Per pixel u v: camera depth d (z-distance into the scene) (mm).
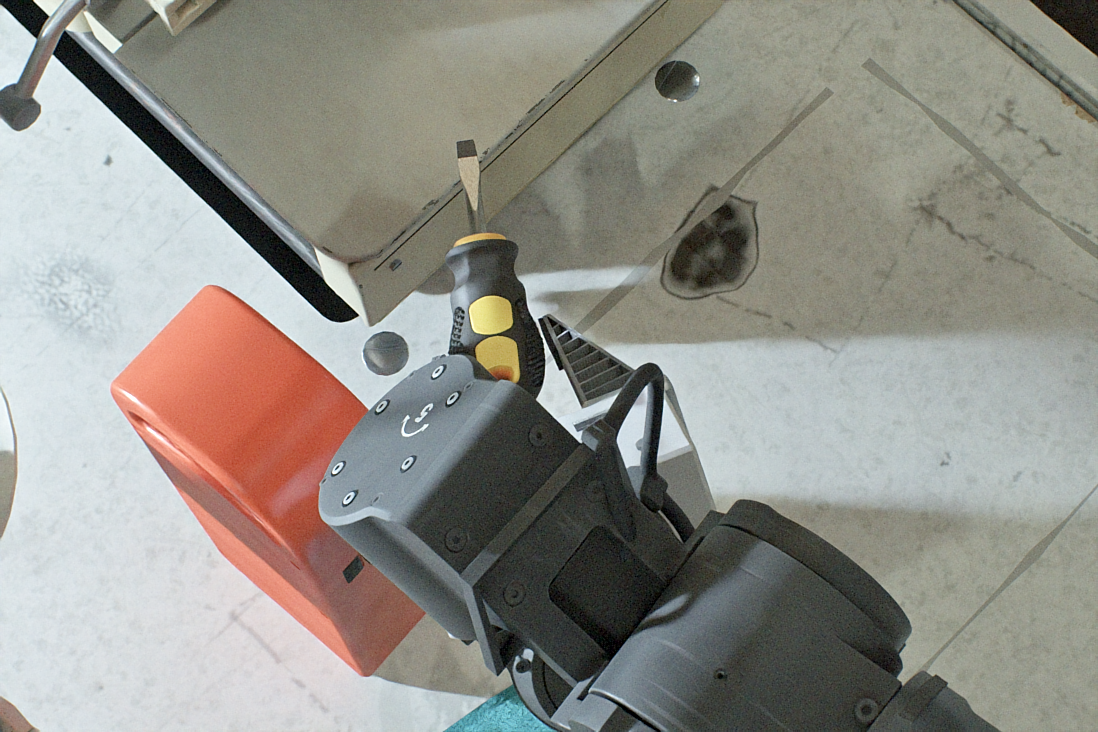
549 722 609
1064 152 1025
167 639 957
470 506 545
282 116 922
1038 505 971
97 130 1036
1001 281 1005
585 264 1011
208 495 783
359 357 998
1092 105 1038
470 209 822
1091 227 1013
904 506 971
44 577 967
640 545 568
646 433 621
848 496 973
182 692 950
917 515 970
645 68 998
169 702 948
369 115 921
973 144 1027
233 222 1096
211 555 969
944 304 1002
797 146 1028
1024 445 980
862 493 974
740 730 512
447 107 922
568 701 560
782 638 518
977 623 954
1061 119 1031
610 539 572
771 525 536
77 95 1043
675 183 1023
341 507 573
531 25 934
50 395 994
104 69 1124
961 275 1006
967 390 988
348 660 925
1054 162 1024
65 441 987
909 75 1039
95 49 1020
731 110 1035
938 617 955
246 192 995
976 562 963
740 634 519
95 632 959
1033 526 968
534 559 555
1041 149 1026
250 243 1092
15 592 965
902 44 1045
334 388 719
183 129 1006
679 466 664
